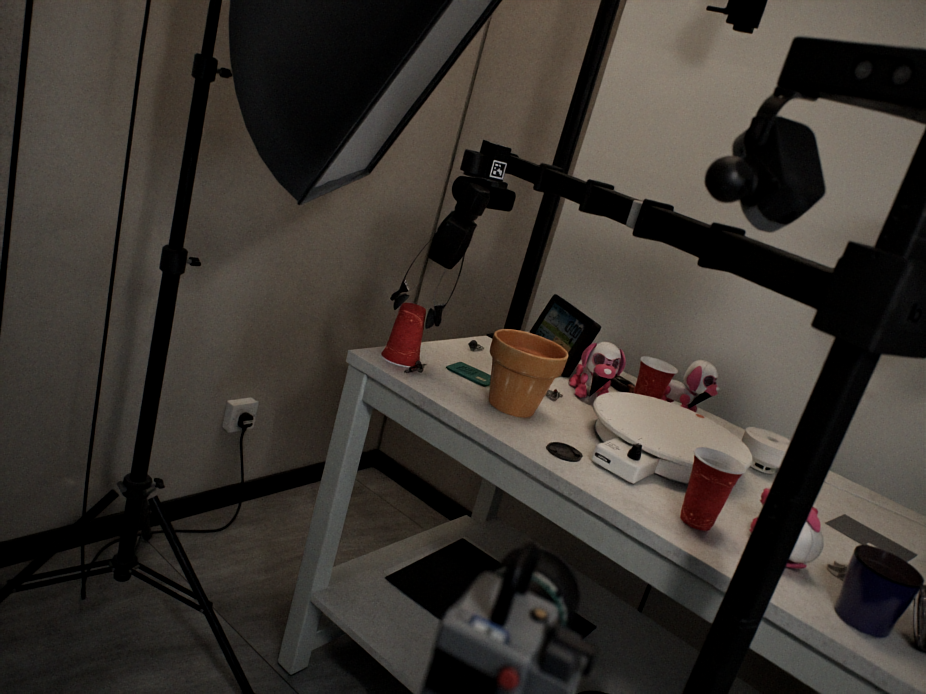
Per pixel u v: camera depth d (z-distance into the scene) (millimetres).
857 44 757
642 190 1966
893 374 1649
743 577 913
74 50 1488
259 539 2154
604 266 2046
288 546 2161
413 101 1587
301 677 1724
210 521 2170
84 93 1532
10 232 1530
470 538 2030
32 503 1794
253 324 2084
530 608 504
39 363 1677
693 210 1889
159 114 1664
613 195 1191
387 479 2670
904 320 793
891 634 1060
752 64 1783
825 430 841
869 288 790
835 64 775
